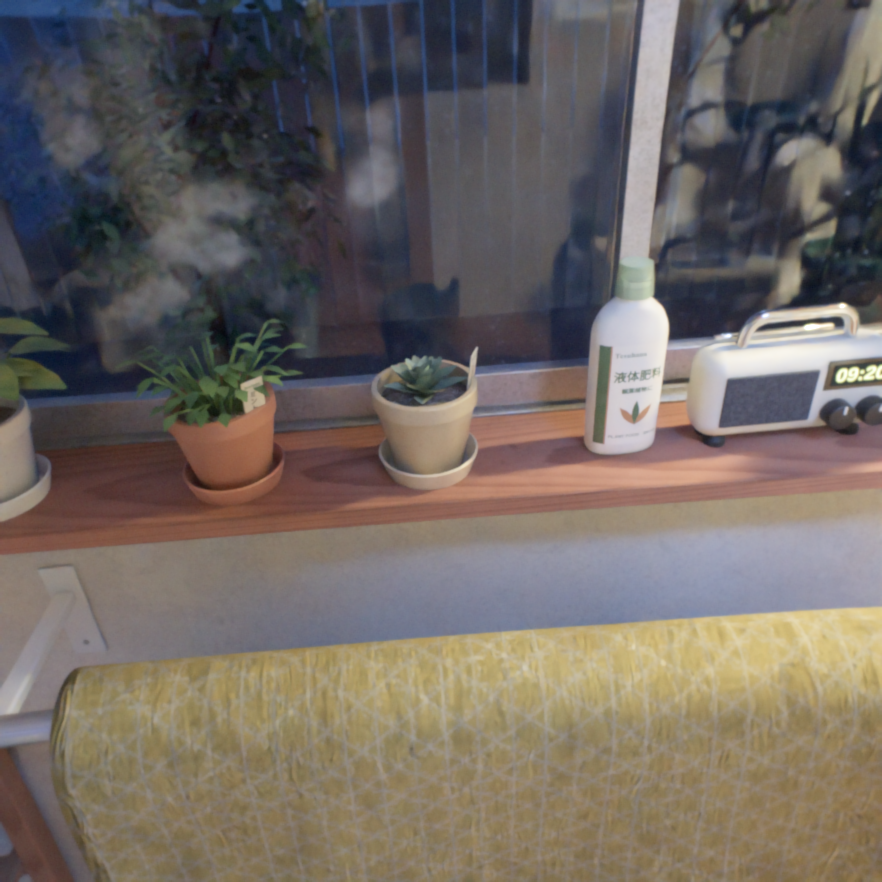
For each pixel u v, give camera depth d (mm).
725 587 905
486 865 756
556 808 699
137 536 700
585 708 635
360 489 719
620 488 696
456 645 664
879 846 746
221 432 660
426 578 877
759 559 882
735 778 669
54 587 850
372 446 784
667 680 636
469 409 679
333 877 729
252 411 672
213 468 690
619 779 669
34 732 668
